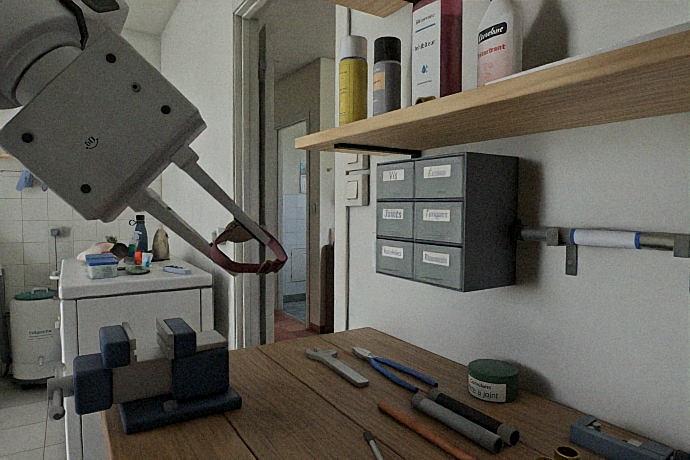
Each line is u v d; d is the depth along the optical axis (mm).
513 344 743
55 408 507
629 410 587
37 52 280
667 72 370
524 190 719
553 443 555
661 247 517
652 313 561
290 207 5300
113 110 293
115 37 290
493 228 700
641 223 570
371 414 635
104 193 294
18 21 267
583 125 621
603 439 525
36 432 2230
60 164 287
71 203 290
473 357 818
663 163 547
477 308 808
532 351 712
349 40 873
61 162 287
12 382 2852
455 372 797
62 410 510
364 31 1090
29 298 2725
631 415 584
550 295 683
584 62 400
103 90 291
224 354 658
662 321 552
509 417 626
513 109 524
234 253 1963
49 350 2767
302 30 3312
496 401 670
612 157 600
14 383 2837
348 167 1126
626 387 590
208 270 2357
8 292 2965
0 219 2923
